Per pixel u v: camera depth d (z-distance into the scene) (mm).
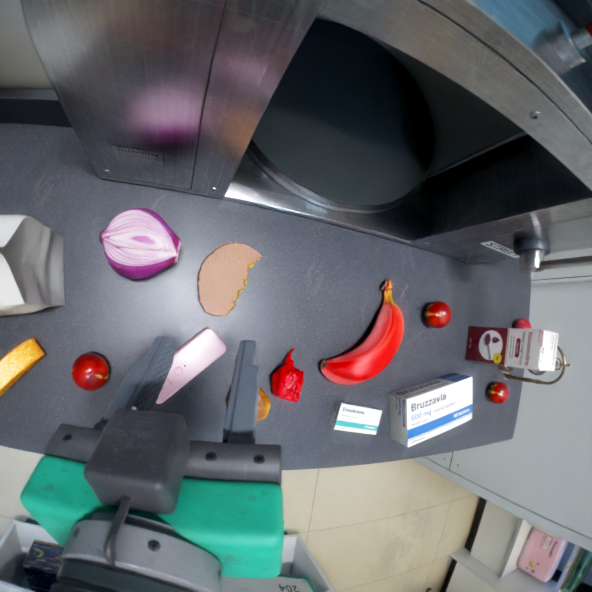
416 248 457
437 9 92
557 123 135
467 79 128
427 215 449
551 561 1230
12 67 191
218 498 109
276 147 352
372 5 97
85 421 303
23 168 278
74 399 300
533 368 369
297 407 389
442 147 424
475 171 374
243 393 180
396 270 443
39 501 91
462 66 120
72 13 94
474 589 1431
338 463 408
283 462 381
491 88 128
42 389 287
